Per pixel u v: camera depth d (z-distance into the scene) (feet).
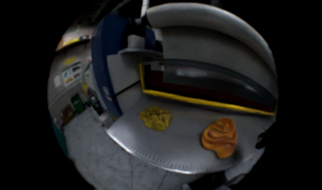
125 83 0.830
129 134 0.589
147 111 0.826
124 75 0.784
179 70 5.673
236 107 0.626
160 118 0.726
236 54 0.430
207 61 0.724
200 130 0.620
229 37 0.346
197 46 0.651
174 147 0.490
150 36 1.097
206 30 0.453
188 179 1.048
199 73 5.129
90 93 1.518
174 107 0.995
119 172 1.105
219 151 0.302
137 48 0.697
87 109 4.296
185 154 0.416
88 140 1.811
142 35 0.680
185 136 0.584
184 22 0.389
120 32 0.505
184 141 0.535
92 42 0.395
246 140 0.237
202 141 0.473
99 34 0.306
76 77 3.118
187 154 0.412
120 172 1.126
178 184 0.893
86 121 3.024
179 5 0.218
